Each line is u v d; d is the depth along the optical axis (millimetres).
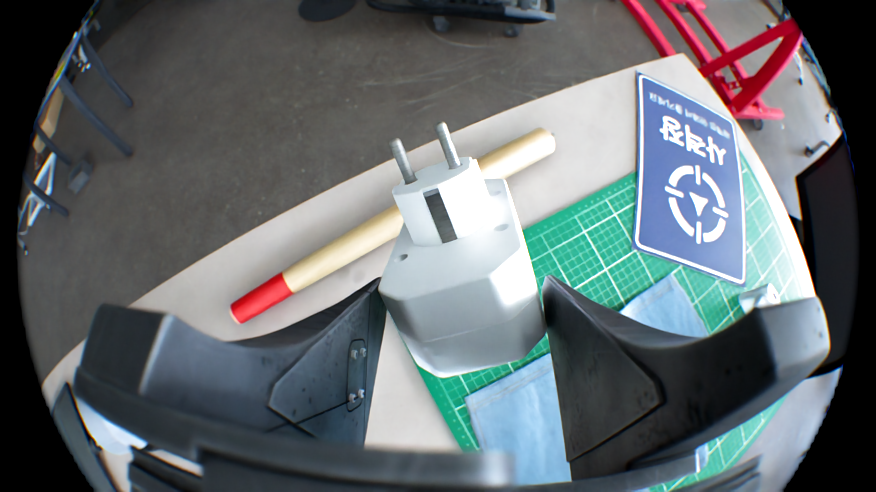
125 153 1211
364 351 116
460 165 151
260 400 59
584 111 476
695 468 61
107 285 1092
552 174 448
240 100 1314
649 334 76
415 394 376
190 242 1152
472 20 1445
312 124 1280
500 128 463
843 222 800
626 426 68
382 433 364
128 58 1440
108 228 1156
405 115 1295
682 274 414
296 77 1343
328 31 1417
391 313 135
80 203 1186
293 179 1220
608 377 80
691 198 441
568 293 117
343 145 1258
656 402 56
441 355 131
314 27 1426
